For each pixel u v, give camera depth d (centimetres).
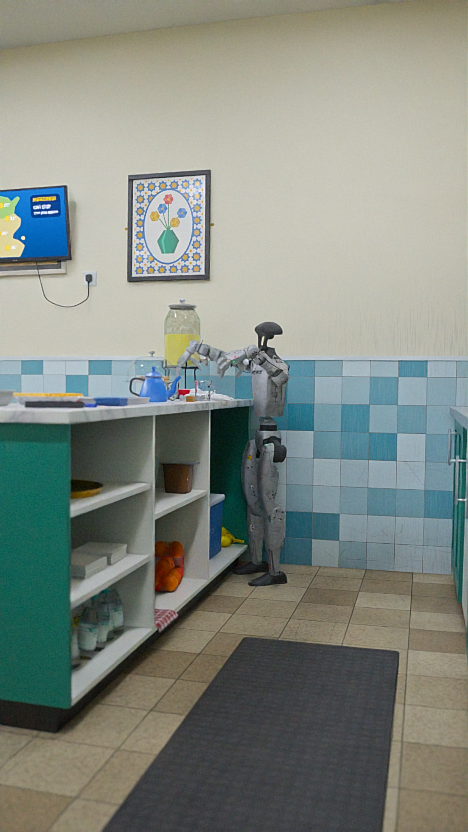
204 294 412.2
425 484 386.7
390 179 384.2
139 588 263.3
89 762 188.2
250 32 399.2
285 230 399.3
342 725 208.8
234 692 231.4
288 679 242.3
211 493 391.0
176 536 333.3
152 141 416.0
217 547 380.9
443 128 376.4
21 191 425.7
